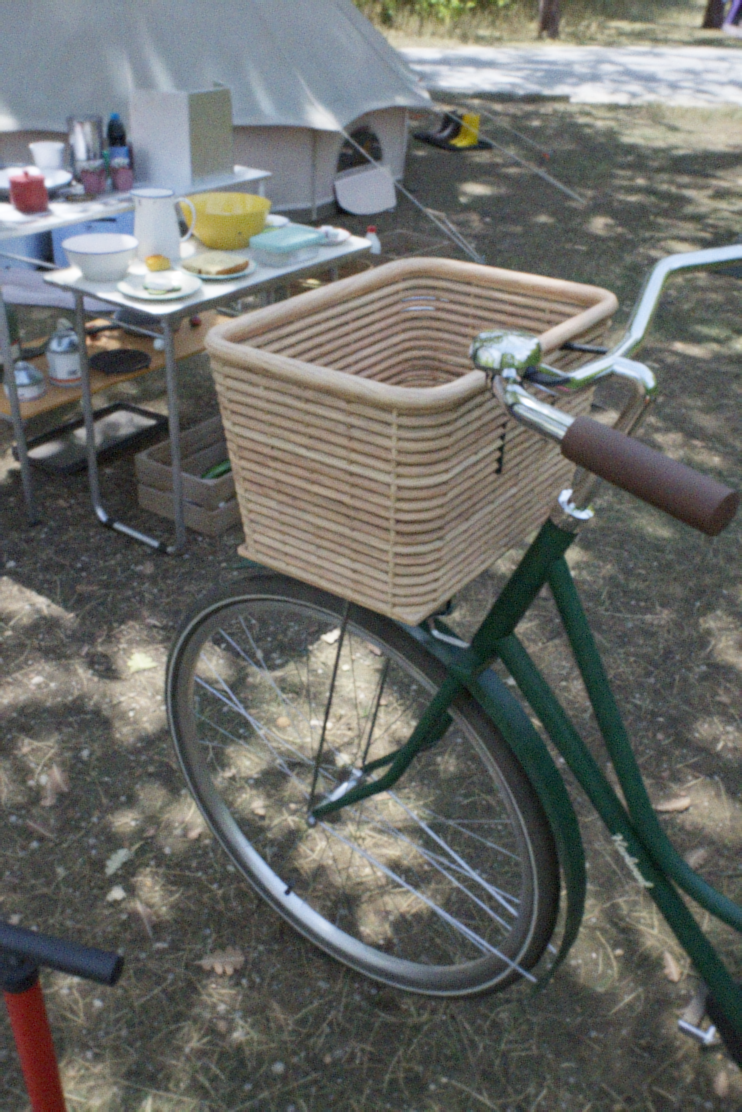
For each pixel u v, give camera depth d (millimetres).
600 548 2792
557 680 2301
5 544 2725
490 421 967
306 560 1053
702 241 5609
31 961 991
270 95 5324
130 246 2499
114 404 3451
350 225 5684
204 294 2382
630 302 4654
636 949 1700
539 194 6480
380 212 5957
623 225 5862
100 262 2383
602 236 5639
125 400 3557
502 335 746
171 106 2781
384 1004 1601
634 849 1167
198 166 2877
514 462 1042
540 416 687
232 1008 1588
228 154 2953
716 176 7112
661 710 2216
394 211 5985
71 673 2273
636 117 9258
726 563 2750
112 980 975
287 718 2167
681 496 613
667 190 6684
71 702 2191
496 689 1229
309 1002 1600
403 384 1291
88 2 5138
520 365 735
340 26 5942
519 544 2805
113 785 1988
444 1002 1599
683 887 1145
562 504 1028
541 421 686
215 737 2111
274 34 5443
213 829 1710
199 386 3683
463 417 915
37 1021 1058
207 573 2634
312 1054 1527
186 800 1959
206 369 3786
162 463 2922
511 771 1231
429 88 9959
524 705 2226
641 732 2161
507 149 7611
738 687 2292
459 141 7762
